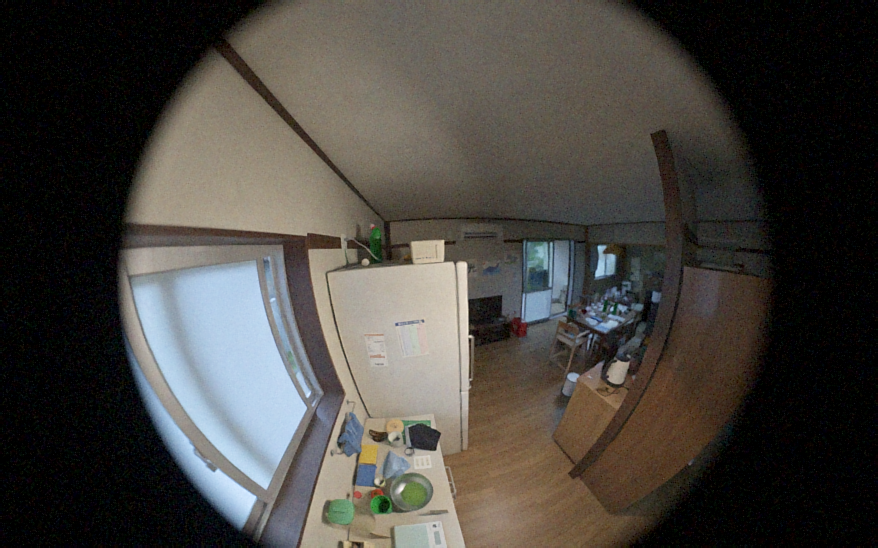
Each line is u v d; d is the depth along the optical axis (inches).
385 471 18.30
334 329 29.29
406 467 20.19
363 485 14.14
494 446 45.26
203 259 6.46
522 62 8.99
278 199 14.42
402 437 27.44
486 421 58.17
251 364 10.98
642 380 17.03
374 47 6.85
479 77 12.08
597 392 29.37
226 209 7.02
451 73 11.58
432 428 29.60
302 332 22.77
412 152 30.26
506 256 129.71
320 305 25.33
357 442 20.54
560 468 29.15
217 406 4.63
